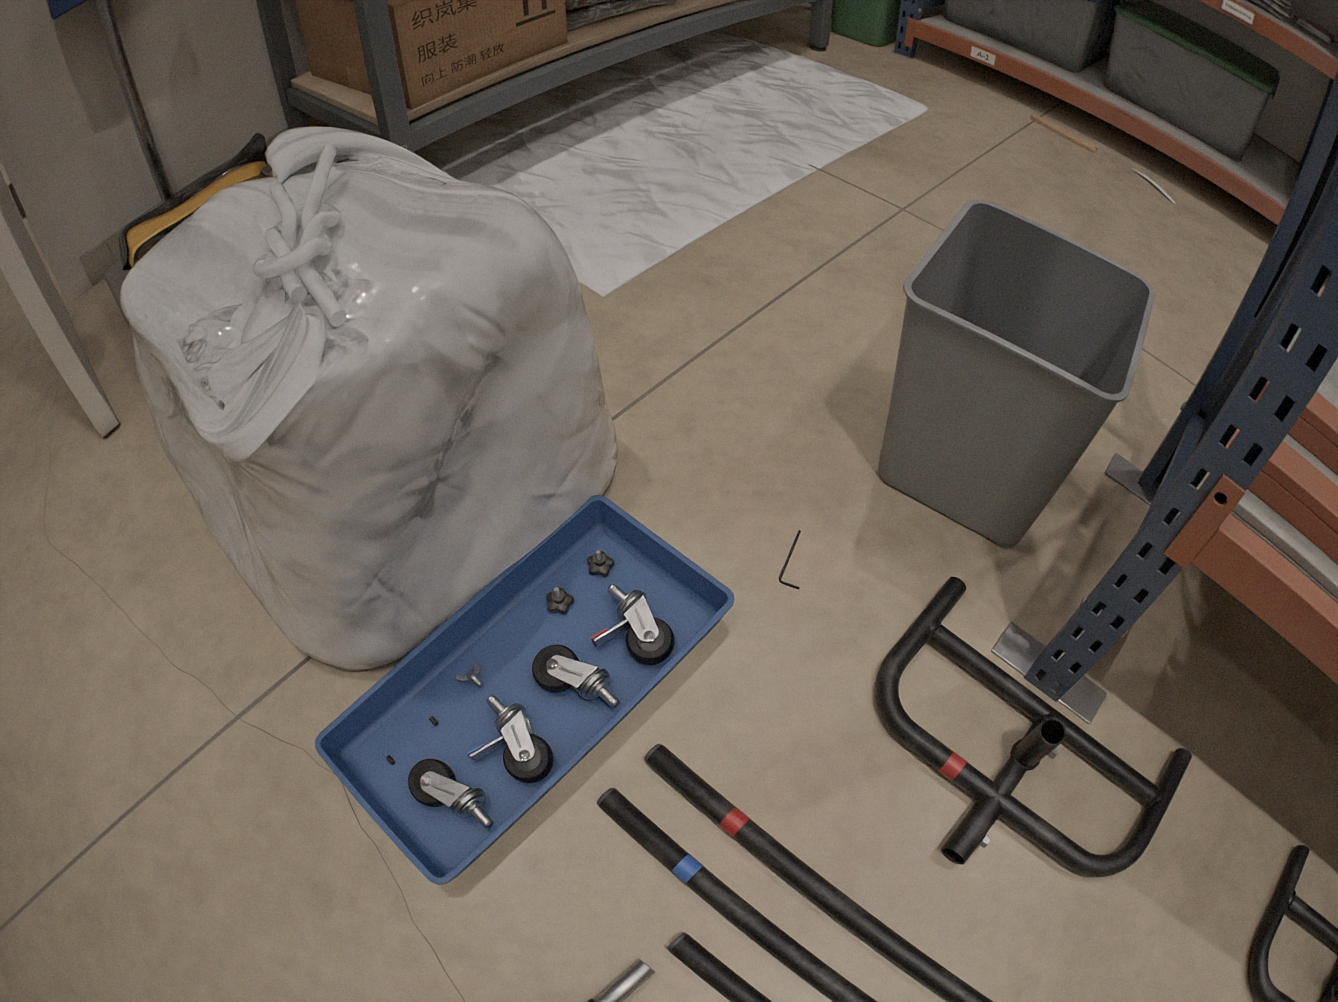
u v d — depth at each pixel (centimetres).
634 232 128.2
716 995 60.6
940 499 91.2
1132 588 60.6
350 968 60.5
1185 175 155.4
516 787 73.1
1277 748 70.6
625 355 110.0
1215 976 54.7
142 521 92.7
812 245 126.2
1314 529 46.3
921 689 79.6
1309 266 33.7
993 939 62.2
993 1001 56.8
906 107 162.4
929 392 80.0
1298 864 58.8
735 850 69.7
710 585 83.4
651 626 80.9
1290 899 56.3
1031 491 80.1
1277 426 41.5
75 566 87.7
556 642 83.1
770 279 120.4
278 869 66.2
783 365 108.7
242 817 69.3
